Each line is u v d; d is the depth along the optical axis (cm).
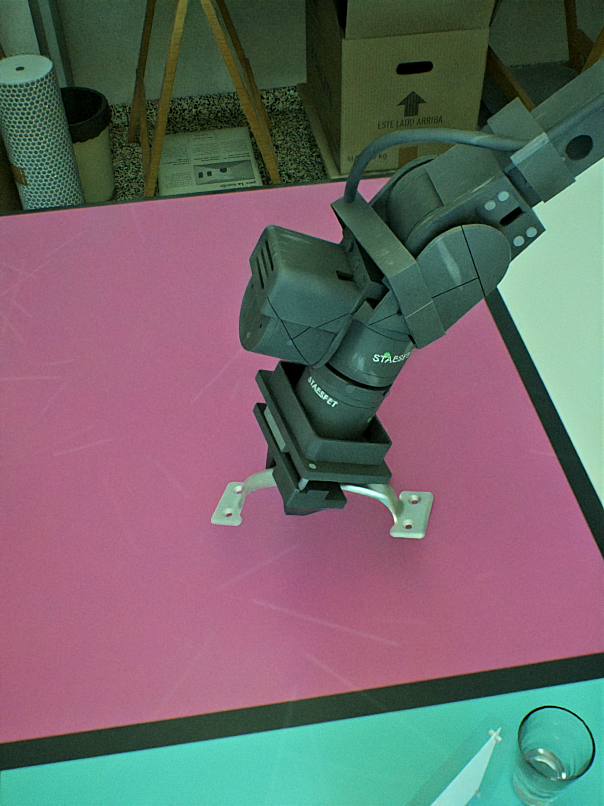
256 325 52.6
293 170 246.3
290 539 73.1
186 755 60.6
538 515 74.3
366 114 208.0
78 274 98.7
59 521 74.8
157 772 59.8
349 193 51.3
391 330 53.2
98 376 87.1
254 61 258.4
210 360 88.4
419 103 208.2
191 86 260.7
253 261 52.9
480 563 71.0
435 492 76.2
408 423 81.9
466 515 74.4
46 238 103.7
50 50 232.3
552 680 63.9
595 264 98.1
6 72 183.6
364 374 55.0
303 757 60.3
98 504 76.0
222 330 91.5
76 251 101.7
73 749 61.0
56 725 62.2
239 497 67.2
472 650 65.7
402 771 59.5
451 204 47.0
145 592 69.8
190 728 61.9
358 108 206.5
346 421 57.2
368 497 76.0
